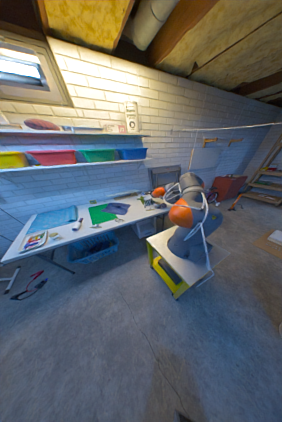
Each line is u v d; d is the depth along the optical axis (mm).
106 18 626
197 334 786
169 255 667
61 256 1432
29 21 681
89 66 800
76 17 616
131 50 932
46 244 808
